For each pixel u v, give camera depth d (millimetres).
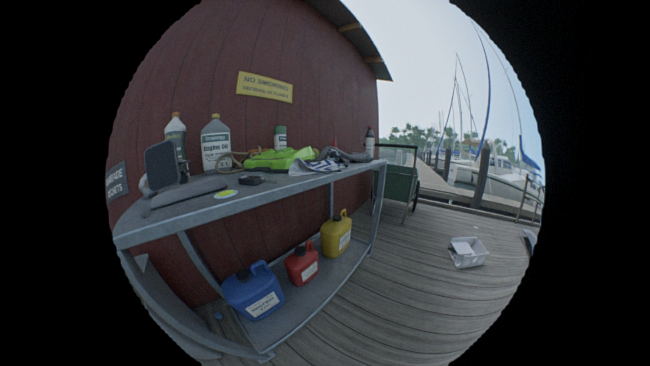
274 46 467
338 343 293
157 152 96
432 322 254
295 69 640
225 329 239
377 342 265
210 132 301
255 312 308
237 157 523
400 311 412
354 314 459
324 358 208
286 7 334
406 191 1217
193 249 321
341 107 1115
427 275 599
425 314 328
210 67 276
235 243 551
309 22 544
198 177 299
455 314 207
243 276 340
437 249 814
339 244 770
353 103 1285
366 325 379
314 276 637
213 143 318
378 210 821
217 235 470
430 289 480
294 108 723
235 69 376
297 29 511
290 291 534
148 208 68
